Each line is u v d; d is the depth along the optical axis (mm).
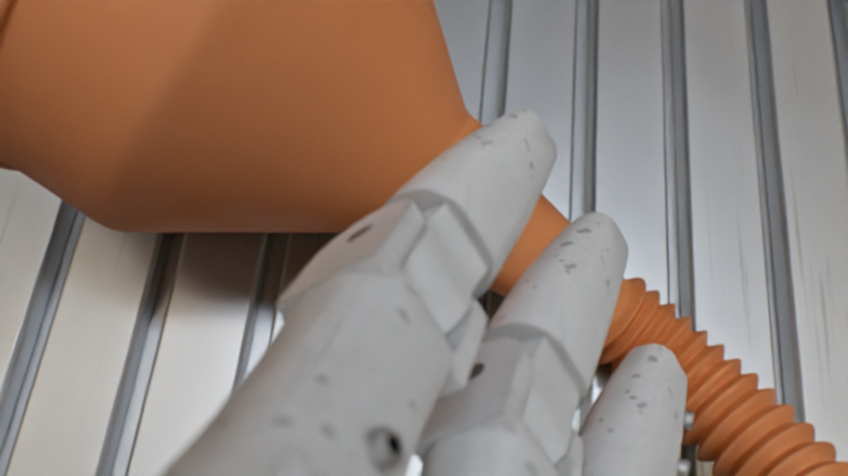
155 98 160
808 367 268
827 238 288
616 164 295
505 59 312
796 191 295
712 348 233
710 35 322
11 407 253
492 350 78
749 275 280
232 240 273
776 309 288
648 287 276
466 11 319
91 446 242
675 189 306
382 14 185
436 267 65
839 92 330
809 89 315
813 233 288
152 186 180
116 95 160
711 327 271
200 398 250
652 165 296
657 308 240
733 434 215
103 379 251
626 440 86
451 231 71
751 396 218
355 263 57
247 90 168
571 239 97
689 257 283
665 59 331
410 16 195
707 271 279
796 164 300
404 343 53
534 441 66
